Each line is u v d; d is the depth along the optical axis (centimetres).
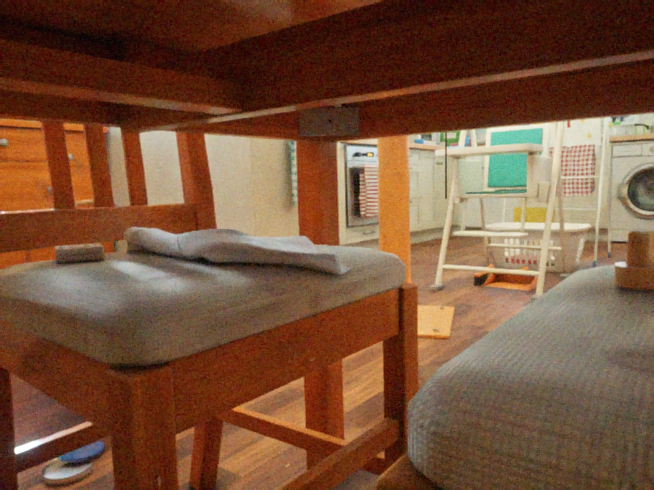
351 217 384.2
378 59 39.0
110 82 37.8
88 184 244.8
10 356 54.9
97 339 38.8
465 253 405.6
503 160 284.7
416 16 36.8
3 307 51.8
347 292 56.1
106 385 38.4
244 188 198.9
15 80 32.9
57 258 58.2
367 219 401.3
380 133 84.9
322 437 77.6
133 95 39.3
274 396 138.0
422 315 213.5
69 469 104.2
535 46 32.2
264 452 108.9
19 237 65.8
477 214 515.5
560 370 22.3
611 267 47.8
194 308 41.2
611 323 28.5
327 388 95.8
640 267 36.3
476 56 34.5
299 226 95.6
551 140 358.2
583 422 19.1
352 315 57.9
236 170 200.5
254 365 46.5
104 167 75.4
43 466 105.7
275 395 138.6
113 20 51.5
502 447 19.8
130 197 78.8
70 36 56.0
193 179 86.3
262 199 202.1
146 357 37.9
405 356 66.2
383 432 64.7
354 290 57.1
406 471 23.5
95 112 58.5
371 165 390.2
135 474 37.1
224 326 42.9
